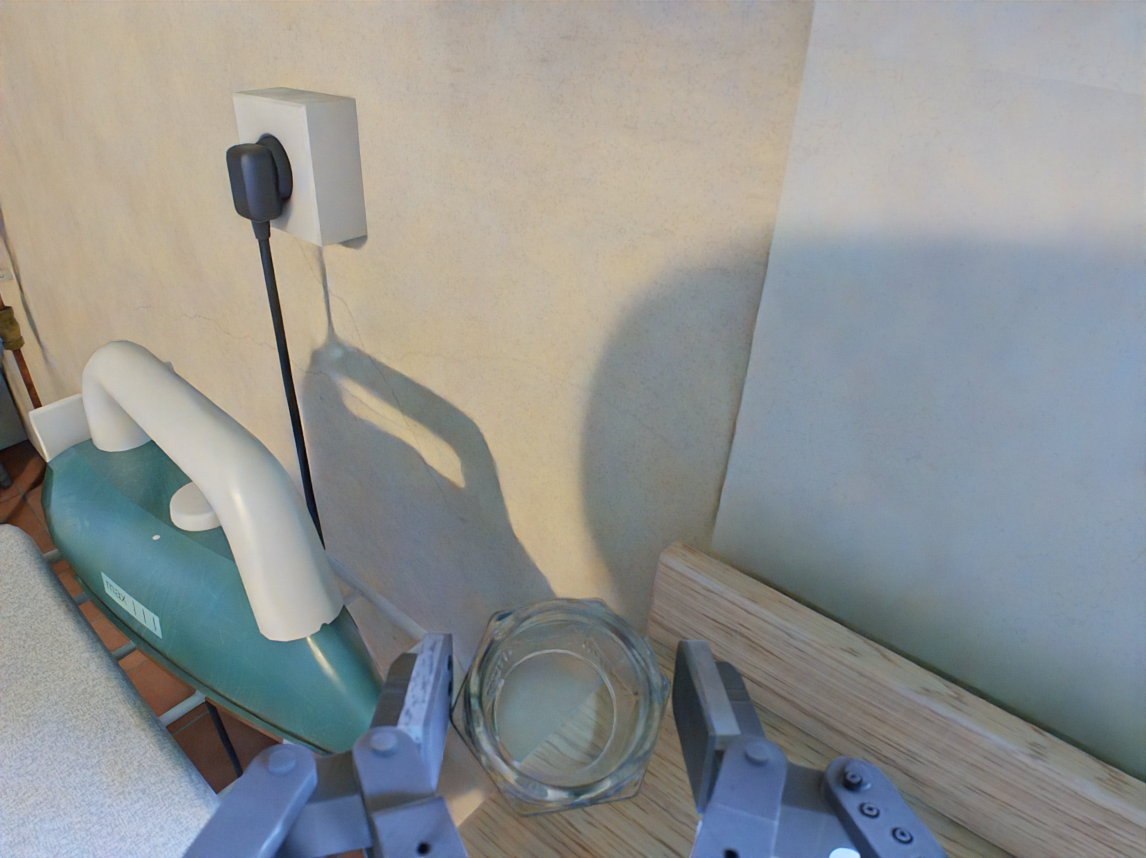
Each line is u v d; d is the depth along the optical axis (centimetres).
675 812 24.8
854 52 21.8
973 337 22.9
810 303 26.3
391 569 61.8
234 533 27.2
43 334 124.7
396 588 62.7
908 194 22.5
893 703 24.2
